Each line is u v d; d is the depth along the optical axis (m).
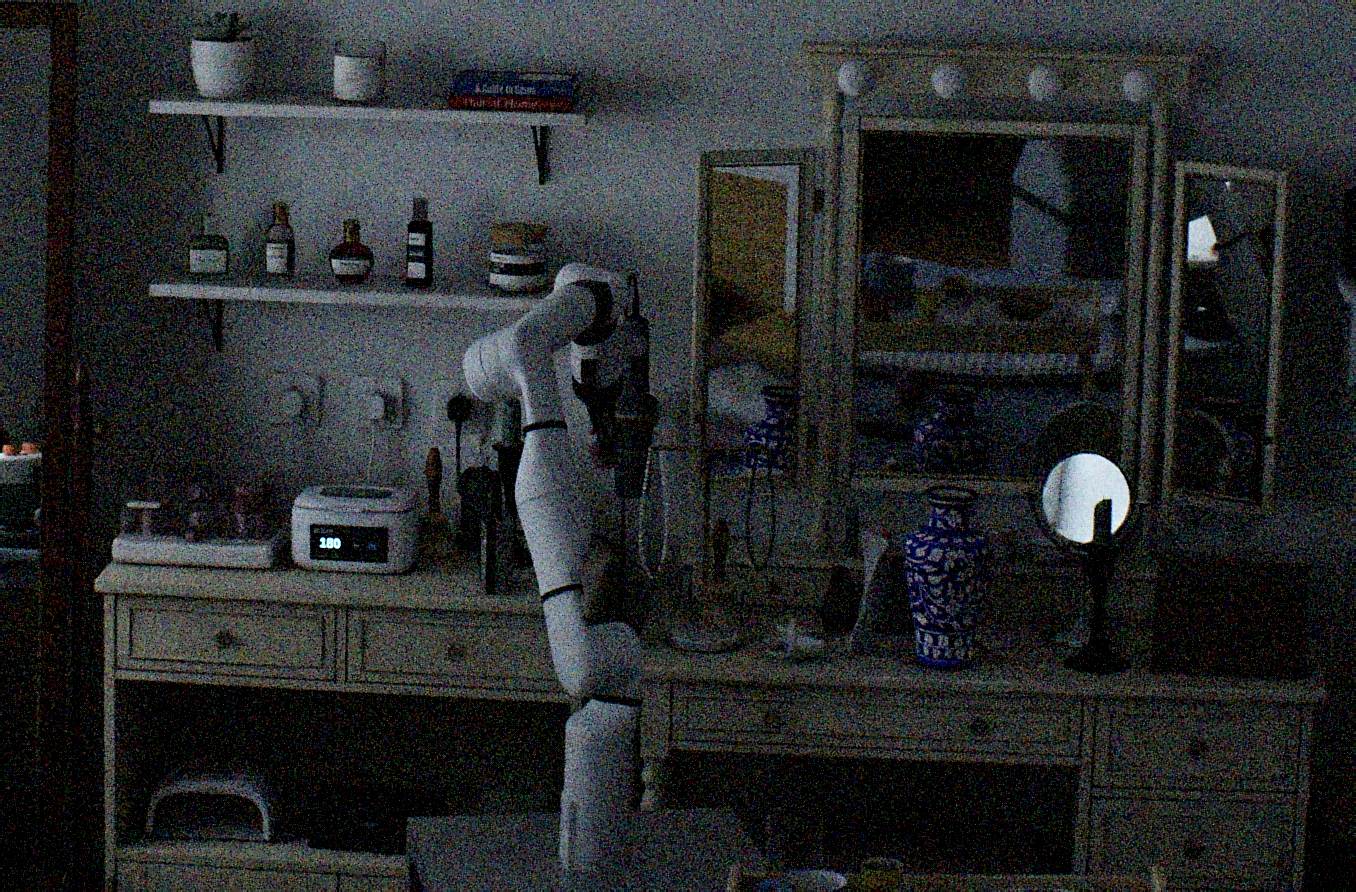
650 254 6.068
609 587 6.130
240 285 6.017
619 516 6.117
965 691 5.592
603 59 6.048
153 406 6.200
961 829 5.859
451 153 6.094
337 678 5.764
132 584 5.776
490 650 5.729
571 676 5.210
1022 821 6.079
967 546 5.594
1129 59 5.835
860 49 5.888
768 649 5.672
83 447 5.952
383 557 5.820
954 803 6.091
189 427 6.195
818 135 6.014
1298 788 5.551
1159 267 5.878
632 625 6.131
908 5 5.976
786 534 6.084
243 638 5.778
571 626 5.215
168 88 6.145
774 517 5.763
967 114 5.980
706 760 6.137
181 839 5.893
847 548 5.949
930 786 6.093
